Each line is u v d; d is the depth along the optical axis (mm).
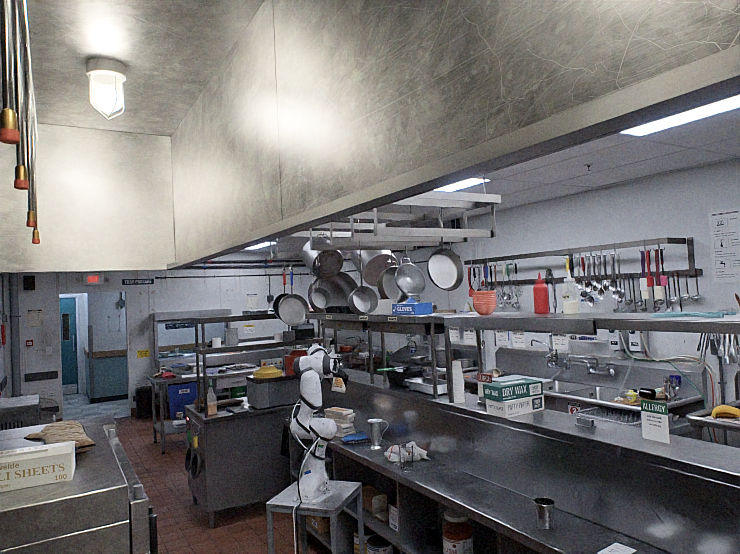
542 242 5692
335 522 2582
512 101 627
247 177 1471
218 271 9826
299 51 1148
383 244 3676
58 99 1888
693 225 4351
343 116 985
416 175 729
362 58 921
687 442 2017
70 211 2156
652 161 4043
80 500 1253
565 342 2165
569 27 556
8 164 2058
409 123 806
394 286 4166
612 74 515
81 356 11626
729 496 1693
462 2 697
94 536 1264
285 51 1215
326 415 3643
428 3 759
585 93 541
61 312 11480
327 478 2798
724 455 1851
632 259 4816
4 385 7647
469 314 2817
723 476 1706
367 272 4381
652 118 481
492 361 6388
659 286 4266
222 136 1671
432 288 7360
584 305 5259
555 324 2186
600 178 4616
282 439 4581
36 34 1434
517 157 602
